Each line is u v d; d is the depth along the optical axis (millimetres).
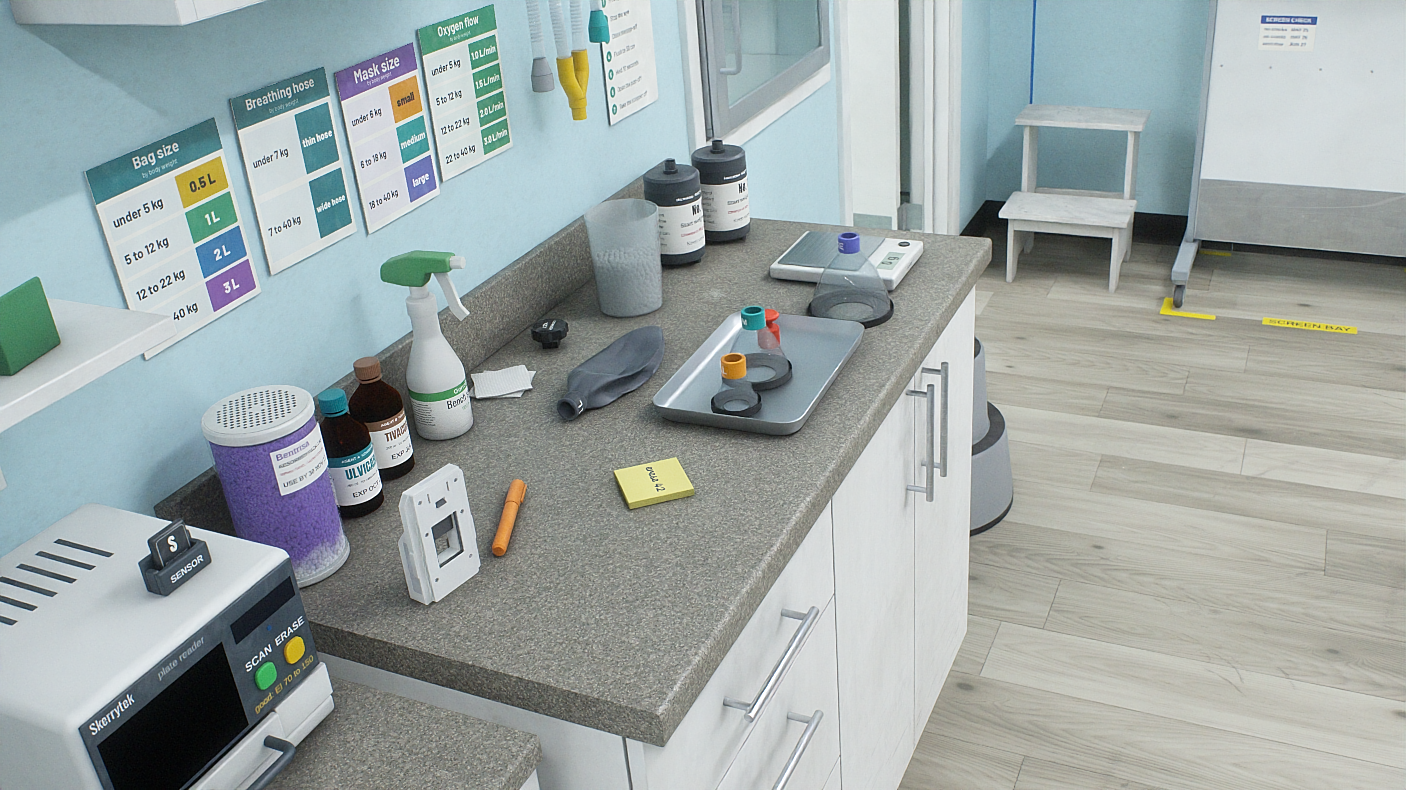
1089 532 2887
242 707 1043
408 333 1653
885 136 4000
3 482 1135
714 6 2264
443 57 1641
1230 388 3432
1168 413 3338
